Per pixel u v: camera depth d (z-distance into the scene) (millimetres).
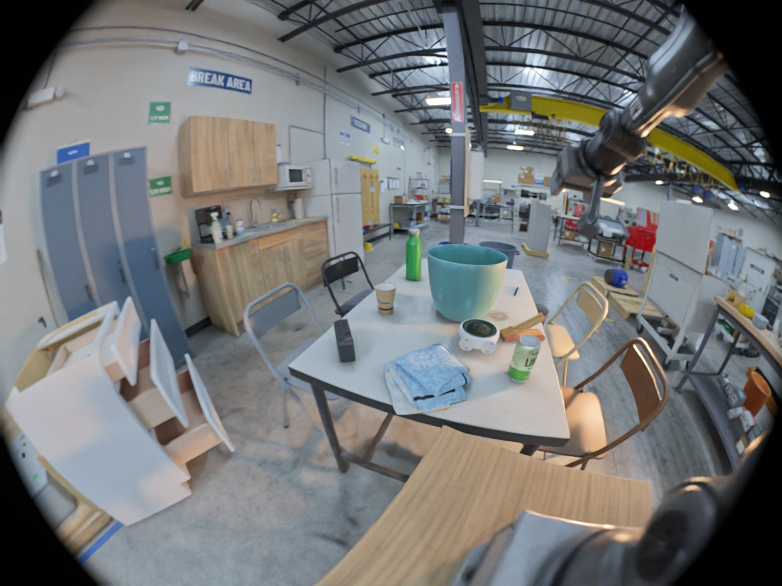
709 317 728
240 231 2082
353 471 945
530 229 4841
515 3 1276
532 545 110
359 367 635
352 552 213
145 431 508
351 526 680
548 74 2925
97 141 664
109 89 521
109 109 631
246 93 1904
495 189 11118
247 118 2066
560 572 63
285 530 620
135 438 459
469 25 1422
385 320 871
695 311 825
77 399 270
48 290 504
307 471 924
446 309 817
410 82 4507
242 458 926
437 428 1178
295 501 764
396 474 763
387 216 6373
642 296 2533
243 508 669
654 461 534
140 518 352
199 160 1502
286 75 2254
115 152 719
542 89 2960
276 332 2108
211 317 2168
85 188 584
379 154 5345
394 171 6359
